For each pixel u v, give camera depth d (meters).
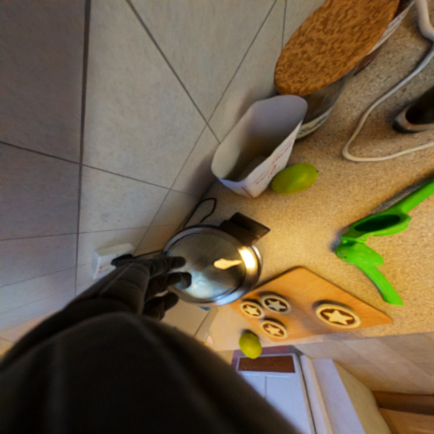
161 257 0.087
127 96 0.117
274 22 0.140
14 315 0.283
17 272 0.197
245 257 0.184
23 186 0.122
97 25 0.082
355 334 0.268
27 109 0.091
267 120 0.159
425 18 0.149
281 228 0.289
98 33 0.085
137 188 0.209
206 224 0.215
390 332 0.239
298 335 0.315
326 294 0.262
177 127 0.168
